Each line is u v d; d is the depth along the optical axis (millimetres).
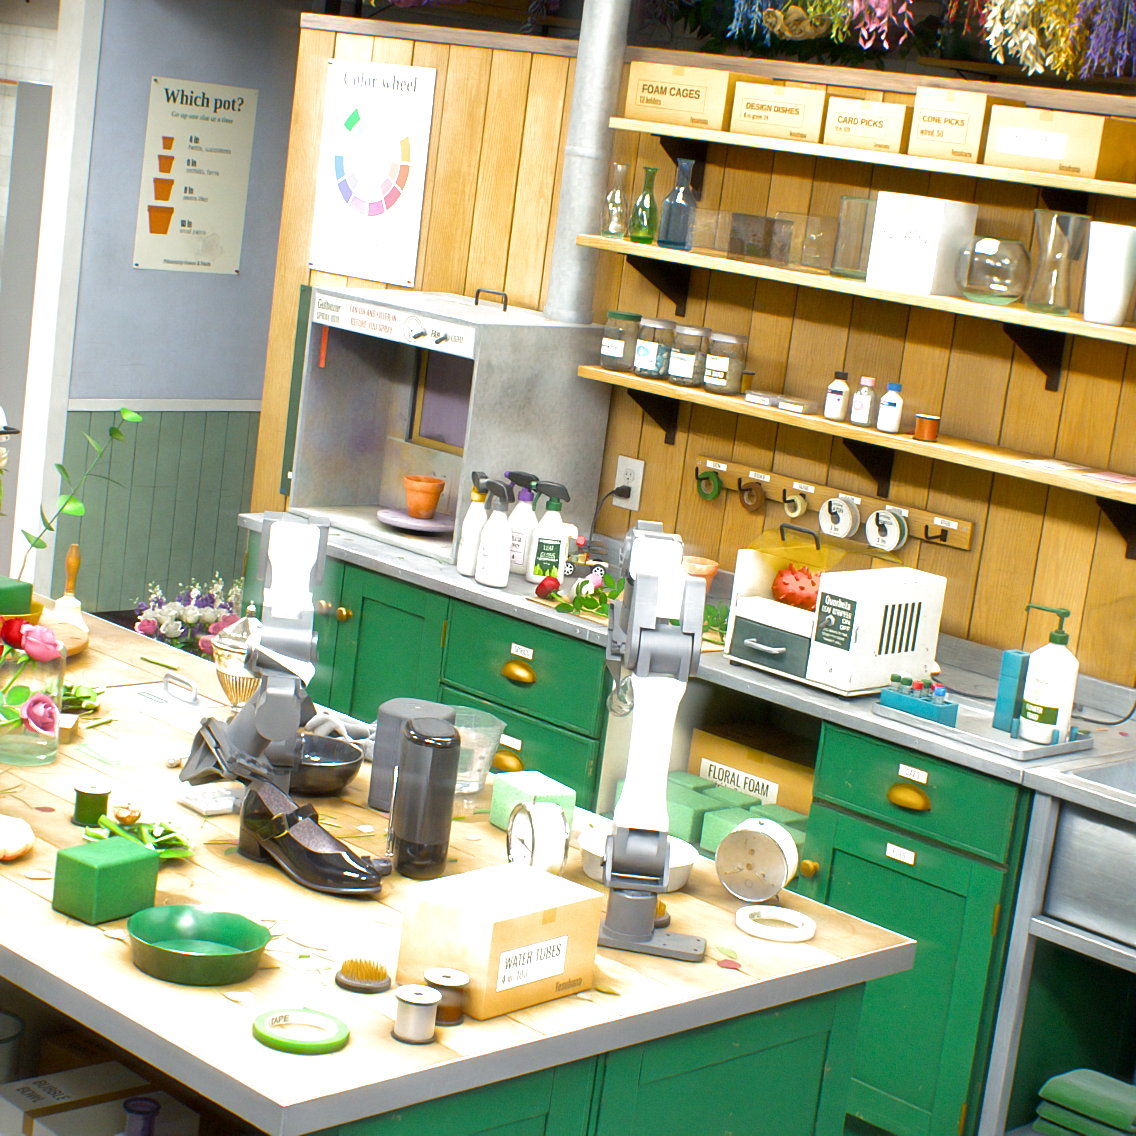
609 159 5824
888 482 5371
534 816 3329
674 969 3094
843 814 4762
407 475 6186
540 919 2878
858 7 5344
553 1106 2917
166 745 3798
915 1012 4671
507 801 3573
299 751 3457
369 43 6493
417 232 6389
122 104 7880
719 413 5708
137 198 8000
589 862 3408
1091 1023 4847
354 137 6544
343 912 3148
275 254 8456
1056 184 4819
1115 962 4343
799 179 5514
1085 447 5032
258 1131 3402
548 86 6045
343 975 2896
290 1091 2574
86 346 7983
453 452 6088
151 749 3766
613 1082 2990
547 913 2886
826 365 5485
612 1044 2907
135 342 8118
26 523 8037
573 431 5857
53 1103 3060
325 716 3868
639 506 5894
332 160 6610
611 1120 3003
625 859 3141
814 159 5483
